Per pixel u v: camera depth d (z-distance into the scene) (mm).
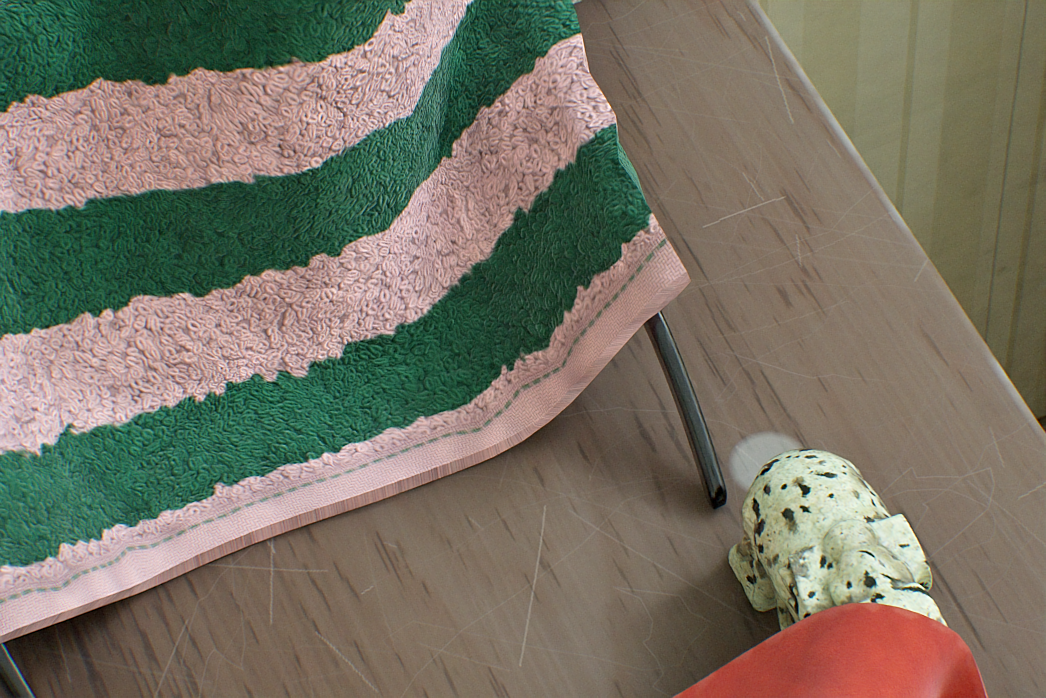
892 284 595
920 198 1296
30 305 564
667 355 563
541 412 570
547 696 542
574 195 560
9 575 533
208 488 567
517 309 573
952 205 1310
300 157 555
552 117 565
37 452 555
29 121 559
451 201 579
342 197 563
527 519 566
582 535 563
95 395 569
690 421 562
